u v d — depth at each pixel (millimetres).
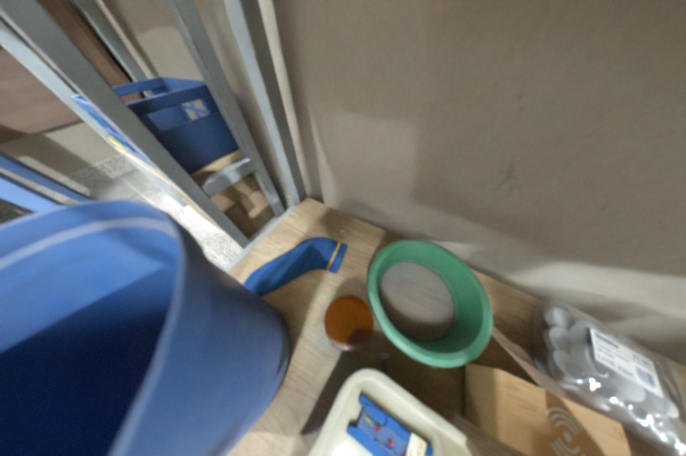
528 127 186
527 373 239
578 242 239
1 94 505
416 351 217
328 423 166
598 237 220
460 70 183
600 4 111
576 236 235
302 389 232
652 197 165
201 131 352
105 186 833
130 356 181
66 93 371
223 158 416
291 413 216
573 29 126
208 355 86
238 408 115
